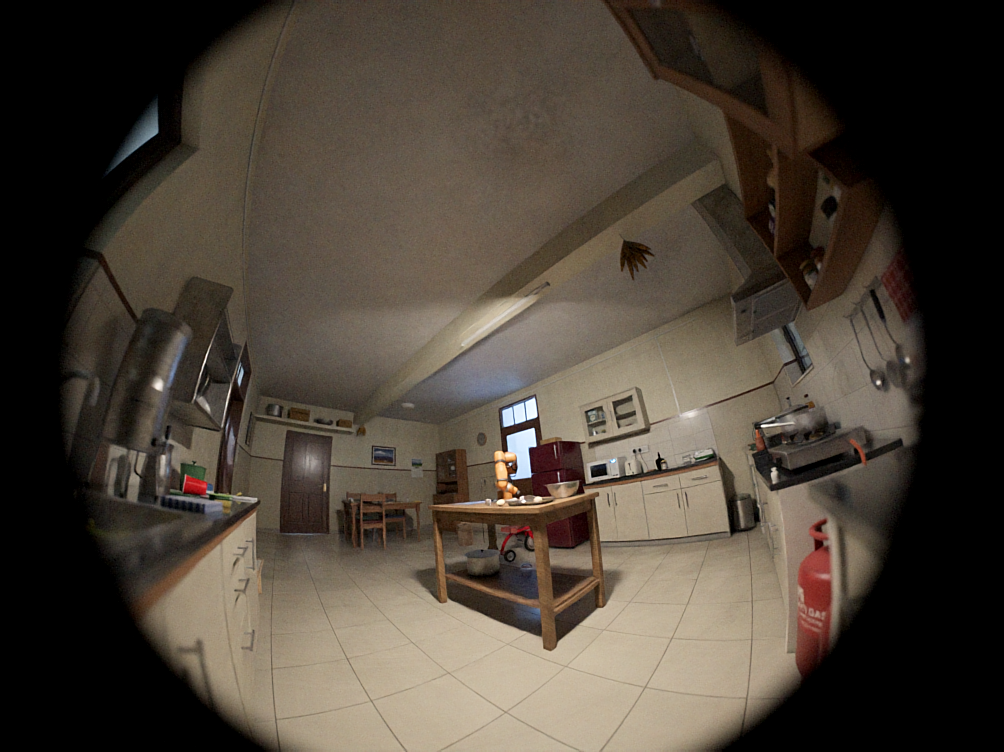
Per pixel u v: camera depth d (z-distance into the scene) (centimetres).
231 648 33.4
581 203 169.9
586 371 420.2
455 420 674.0
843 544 16.0
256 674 52.6
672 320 324.3
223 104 46.1
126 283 39.6
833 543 18.1
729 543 170.7
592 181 152.6
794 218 55.1
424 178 145.2
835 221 29.8
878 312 32.4
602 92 96.7
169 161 40.2
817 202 45.6
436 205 165.5
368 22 56.5
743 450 216.3
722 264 220.4
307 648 86.0
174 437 92.7
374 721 48.1
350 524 482.8
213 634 25.7
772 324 112.7
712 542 189.9
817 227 52.8
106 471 35.0
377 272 216.6
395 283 232.6
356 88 85.8
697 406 280.3
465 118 112.4
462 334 274.1
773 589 79.6
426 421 693.1
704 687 44.3
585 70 86.3
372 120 104.5
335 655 86.5
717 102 36.3
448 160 135.9
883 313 30.8
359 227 171.2
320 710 46.5
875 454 37.6
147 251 45.9
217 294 94.1
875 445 40.7
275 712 37.1
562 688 68.4
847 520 11.7
